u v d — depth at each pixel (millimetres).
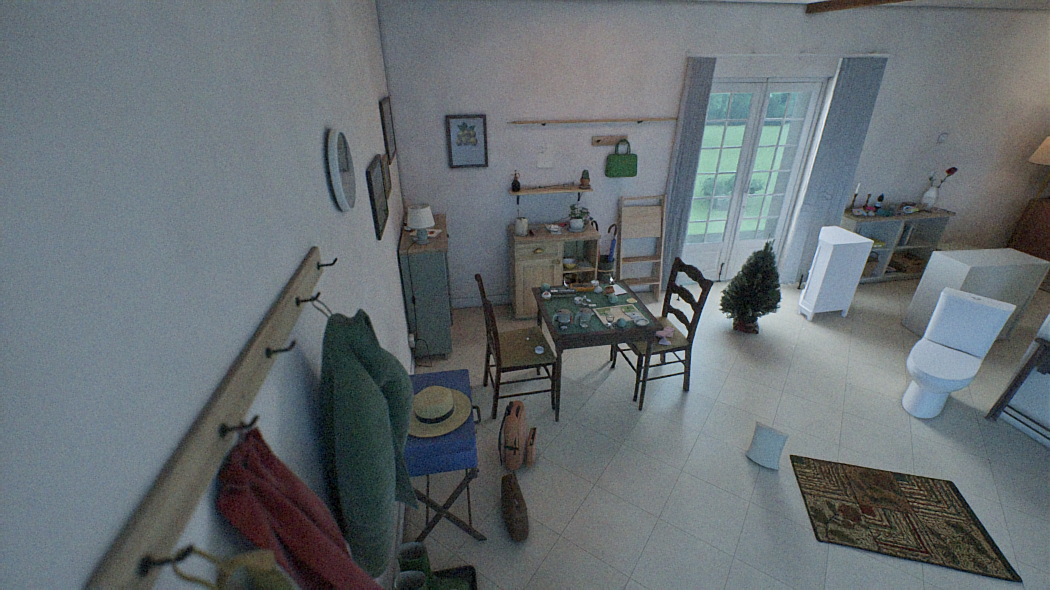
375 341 1192
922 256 5259
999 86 4693
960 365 3084
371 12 3111
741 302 4126
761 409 3319
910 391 3295
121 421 541
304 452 1131
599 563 2299
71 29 517
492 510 2571
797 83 4372
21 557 409
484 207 4265
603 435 3088
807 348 4026
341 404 1118
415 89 3709
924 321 4162
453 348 4026
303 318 1209
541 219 4425
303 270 1188
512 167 4143
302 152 1324
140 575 523
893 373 3703
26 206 443
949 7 4220
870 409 3319
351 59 2221
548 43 3737
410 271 3447
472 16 3552
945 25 4291
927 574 2250
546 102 3943
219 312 785
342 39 2045
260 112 1040
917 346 3291
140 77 630
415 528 2472
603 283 3529
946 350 3245
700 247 5014
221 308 793
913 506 2591
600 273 4534
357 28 2477
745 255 5180
